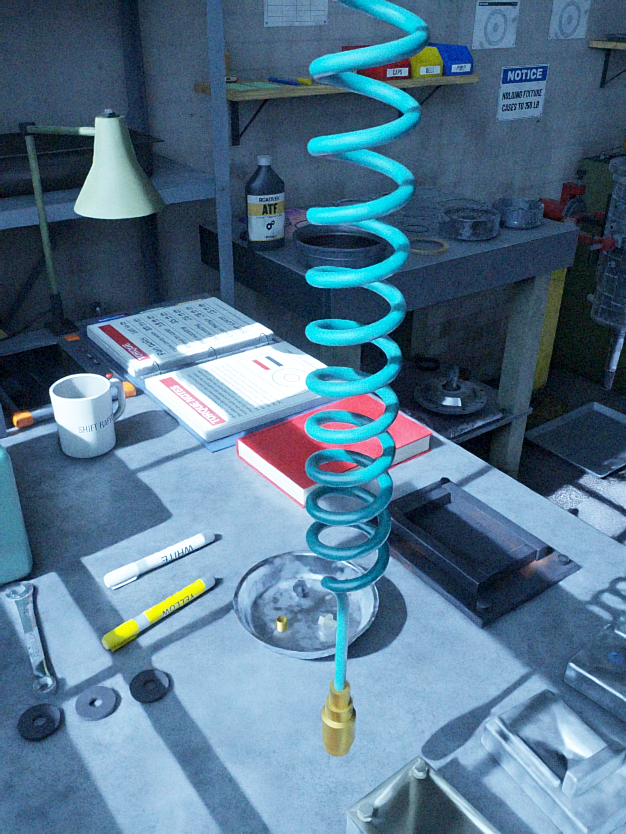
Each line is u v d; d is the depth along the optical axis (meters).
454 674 0.762
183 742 0.691
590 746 0.660
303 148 2.331
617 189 2.459
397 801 0.594
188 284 2.290
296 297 1.897
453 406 2.431
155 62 1.967
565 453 2.844
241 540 0.941
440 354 3.105
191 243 2.240
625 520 2.481
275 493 1.028
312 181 2.399
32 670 0.761
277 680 0.753
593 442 2.914
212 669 0.764
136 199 1.044
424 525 0.952
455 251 2.010
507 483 1.055
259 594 0.834
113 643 0.778
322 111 2.317
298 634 0.786
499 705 0.730
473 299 3.085
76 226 2.021
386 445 0.437
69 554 0.914
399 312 0.388
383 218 2.283
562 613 0.838
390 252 1.997
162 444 1.133
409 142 2.563
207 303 1.565
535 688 0.748
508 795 0.649
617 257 2.502
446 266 1.960
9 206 1.504
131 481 1.049
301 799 0.644
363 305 1.845
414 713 0.721
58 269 2.040
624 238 2.444
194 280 2.296
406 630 0.813
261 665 0.770
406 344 2.817
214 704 0.727
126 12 1.865
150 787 0.652
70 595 0.854
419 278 1.920
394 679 0.756
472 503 0.962
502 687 0.749
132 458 1.099
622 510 2.528
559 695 0.741
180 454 1.110
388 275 0.367
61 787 0.651
